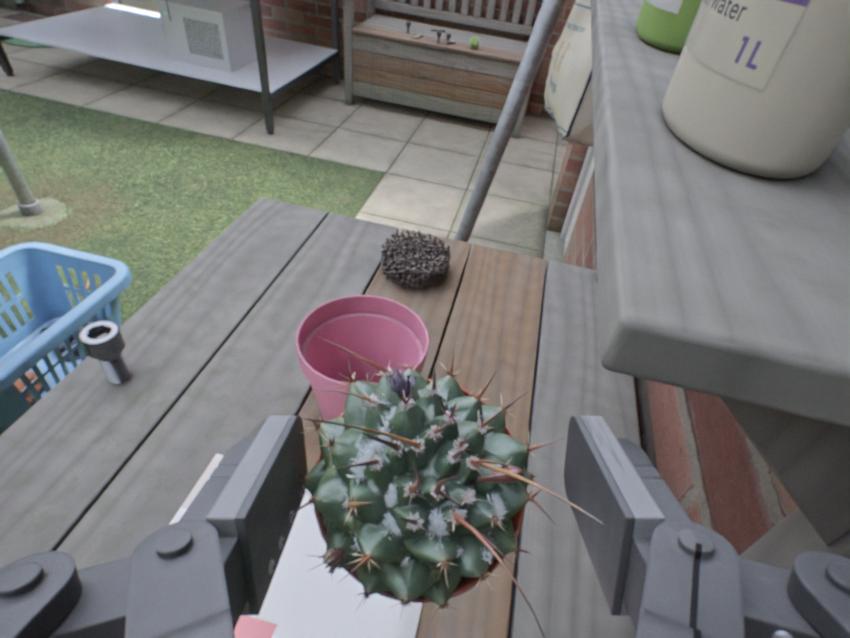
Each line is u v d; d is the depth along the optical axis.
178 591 0.070
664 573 0.074
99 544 0.373
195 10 2.763
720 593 0.070
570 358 0.576
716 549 0.078
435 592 0.113
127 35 3.200
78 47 2.932
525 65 0.866
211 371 0.504
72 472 0.412
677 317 0.112
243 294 0.594
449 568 0.110
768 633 0.073
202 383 0.491
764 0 0.154
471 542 0.111
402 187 2.633
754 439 0.156
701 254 0.134
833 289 0.128
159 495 0.405
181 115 2.971
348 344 0.482
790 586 0.076
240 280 0.613
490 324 0.605
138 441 0.438
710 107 0.177
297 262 0.652
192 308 0.567
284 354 0.531
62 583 0.072
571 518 0.430
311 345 0.443
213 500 0.095
